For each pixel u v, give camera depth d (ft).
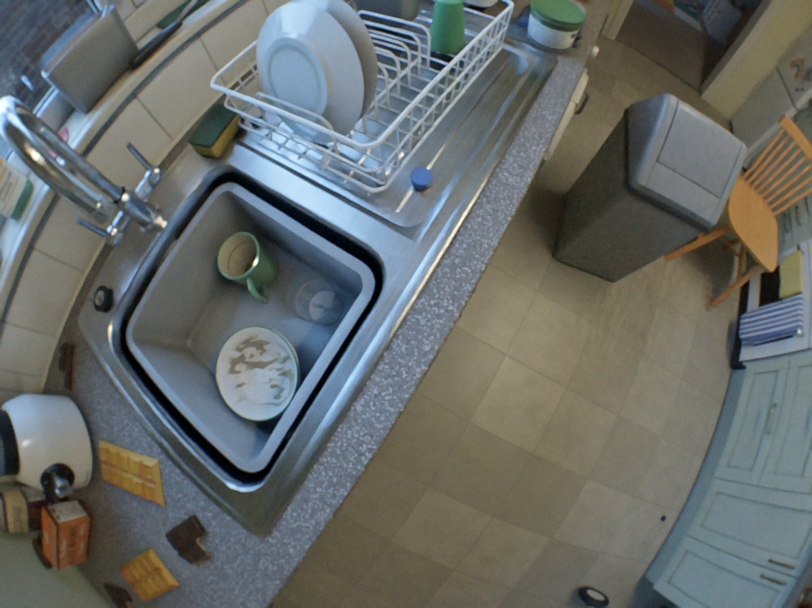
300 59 1.027
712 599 1.259
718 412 3.611
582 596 2.518
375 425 1.082
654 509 3.170
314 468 1.019
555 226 4.654
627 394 3.822
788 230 3.274
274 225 1.529
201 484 0.945
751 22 3.480
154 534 0.821
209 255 1.603
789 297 2.778
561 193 4.851
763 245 3.031
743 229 3.093
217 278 1.735
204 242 1.530
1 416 0.440
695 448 3.448
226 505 0.926
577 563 2.974
